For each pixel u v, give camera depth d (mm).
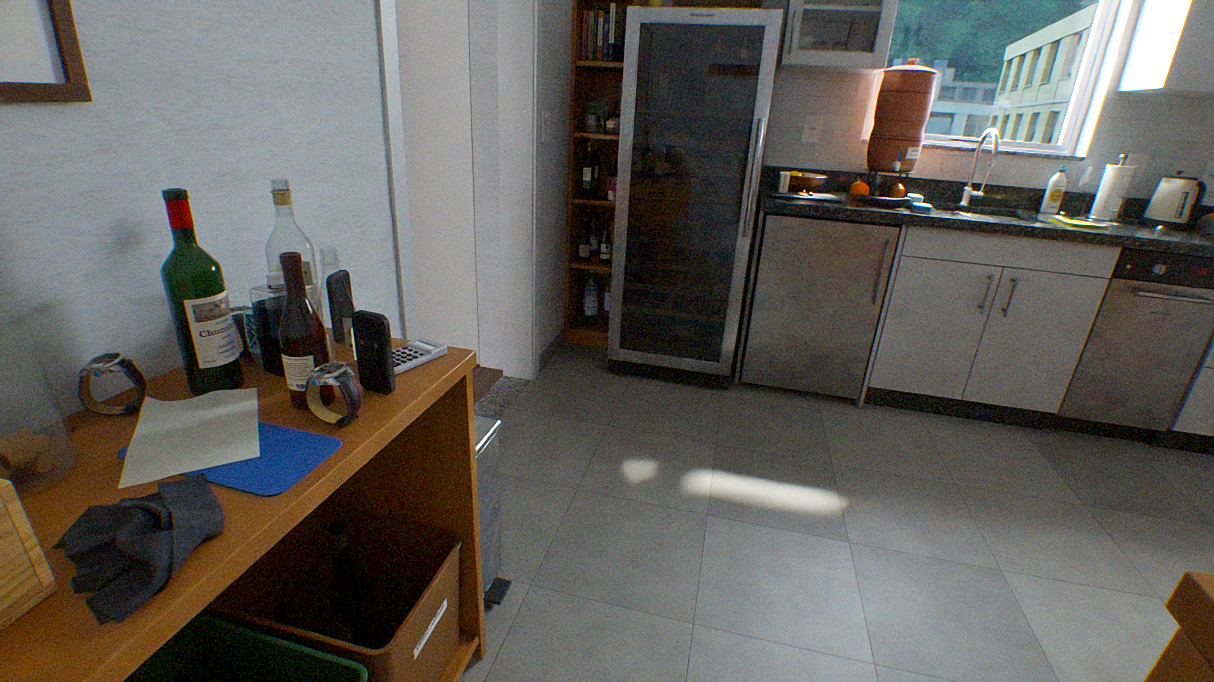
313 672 905
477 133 2397
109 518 551
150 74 797
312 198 1156
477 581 1221
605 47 2605
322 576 1286
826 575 1621
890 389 2521
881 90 2451
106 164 758
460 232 2586
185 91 854
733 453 2200
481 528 1395
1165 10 2106
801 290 2460
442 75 2345
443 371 943
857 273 2375
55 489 609
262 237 1045
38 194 683
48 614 460
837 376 2557
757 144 2173
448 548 1184
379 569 1254
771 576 1609
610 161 3037
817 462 2167
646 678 1295
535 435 2252
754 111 2191
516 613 1449
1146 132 2404
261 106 998
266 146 1023
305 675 914
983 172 2628
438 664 1146
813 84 2677
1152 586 1610
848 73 2619
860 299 2411
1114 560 1712
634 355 2696
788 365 2597
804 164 2815
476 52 2275
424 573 1225
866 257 2343
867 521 1853
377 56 1287
